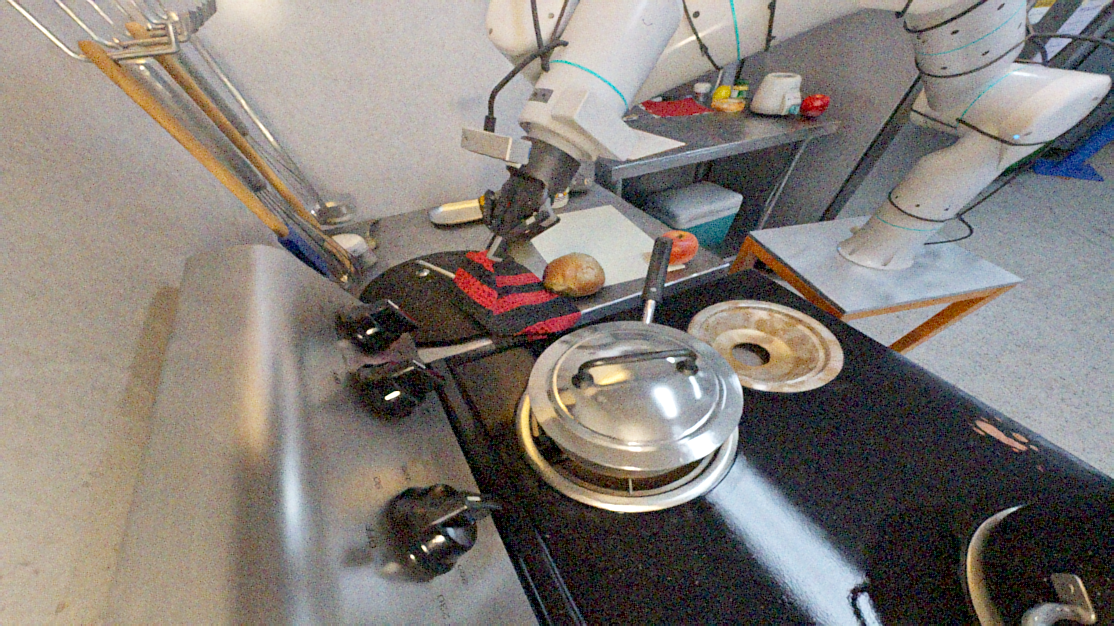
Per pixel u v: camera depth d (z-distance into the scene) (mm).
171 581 110
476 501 172
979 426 405
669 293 622
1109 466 1181
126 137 302
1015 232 2192
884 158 1232
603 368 317
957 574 308
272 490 132
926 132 1213
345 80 588
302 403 168
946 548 322
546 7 359
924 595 298
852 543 326
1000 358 1507
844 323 524
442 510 163
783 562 317
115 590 109
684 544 328
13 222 173
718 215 1547
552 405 311
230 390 160
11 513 119
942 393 437
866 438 397
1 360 139
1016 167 2802
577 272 548
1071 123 555
